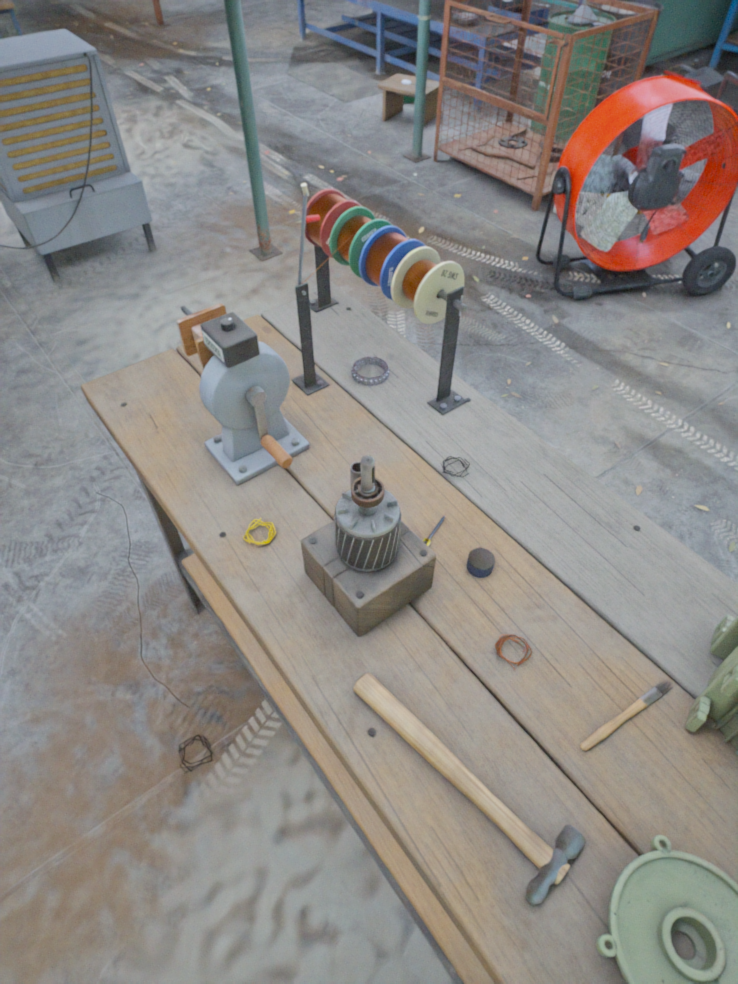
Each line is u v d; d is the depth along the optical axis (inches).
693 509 77.48
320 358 47.96
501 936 24.36
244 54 94.53
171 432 42.69
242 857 53.12
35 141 101.15
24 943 49.52
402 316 104.87
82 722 60.62
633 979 22.55
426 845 26.36
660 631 32.77
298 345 49.10
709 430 86.59
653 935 23.81
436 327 102.78
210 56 196.05
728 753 28.78
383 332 50.12
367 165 143.98
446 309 38.78
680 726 29.57
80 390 92.90
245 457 40.36
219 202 132.18
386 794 27.65
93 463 83.03
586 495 38.85
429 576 33.33
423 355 48.15
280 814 55.19
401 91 153.81
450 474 39.57
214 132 156.80
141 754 58.63
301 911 50.65
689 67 179.27
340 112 165.41
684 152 91.57
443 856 26.10
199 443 41.99
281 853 53.29
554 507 38.24
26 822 55.03
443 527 37.27
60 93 99.39
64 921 50.39
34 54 96.65
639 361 96.62
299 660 31.77
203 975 48.11
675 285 110.44
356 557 30.65
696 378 93.87
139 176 140.37
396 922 50.15
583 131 95.12
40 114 99.44
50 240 104.19
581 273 113.21
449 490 39.17
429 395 45.09
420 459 40.93
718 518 76.55
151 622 67.59
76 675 63.73
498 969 23.72
